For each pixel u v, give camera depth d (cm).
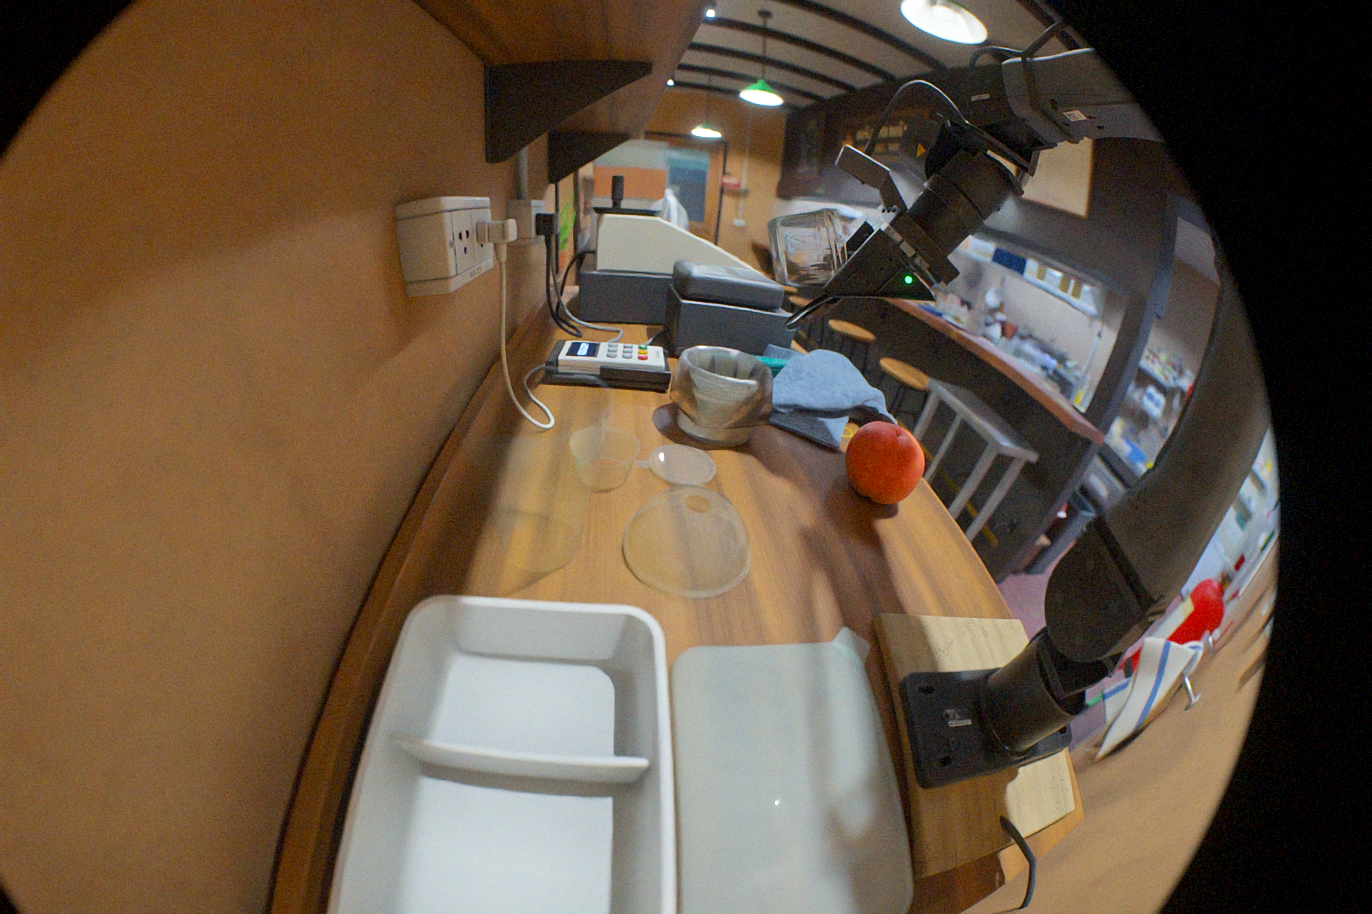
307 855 10.1
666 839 11.9
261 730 12.6
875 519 32.5
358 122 13.0
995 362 108.3
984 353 113.9
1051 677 11.1
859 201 204.7
